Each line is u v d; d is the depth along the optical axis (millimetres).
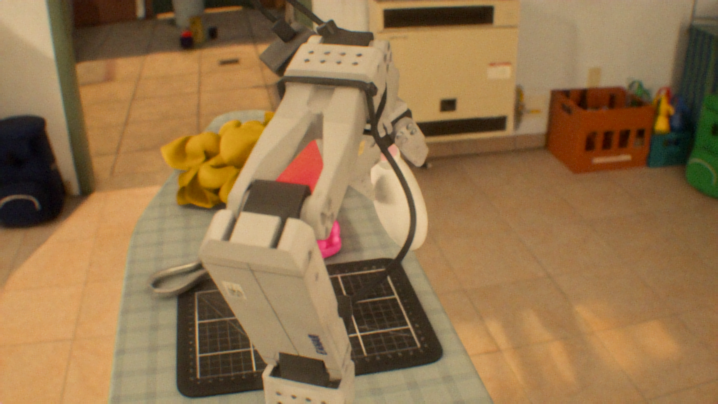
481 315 2025
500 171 2918
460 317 2018
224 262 312
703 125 2662
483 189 2766
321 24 424
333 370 398
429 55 2640
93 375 1770
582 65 2999
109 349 1872
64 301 2074
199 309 653
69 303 2065
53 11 2362
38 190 2415
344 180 353
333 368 395
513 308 2053
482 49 2677
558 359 1836
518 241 2403
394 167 400
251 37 5042
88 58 4699
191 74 4226
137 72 4313
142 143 3229
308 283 314
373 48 396
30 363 1799
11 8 2319
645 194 2724
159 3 5767
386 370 579
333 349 373
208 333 620
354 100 375
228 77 4146
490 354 1865
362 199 862
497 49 2691
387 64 422
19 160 2377
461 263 2281
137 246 762
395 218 543
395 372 578
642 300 2068
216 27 4949
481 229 2480
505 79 2764
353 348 603
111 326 1968
